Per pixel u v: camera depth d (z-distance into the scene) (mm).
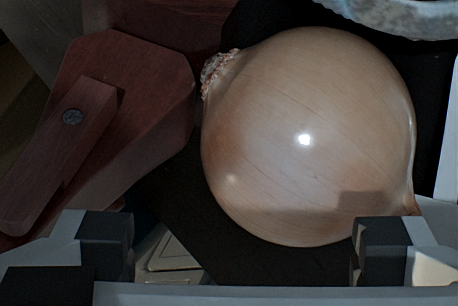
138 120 286
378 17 246
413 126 269
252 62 268
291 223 257
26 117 806
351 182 250
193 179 400
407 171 267
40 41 375
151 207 433
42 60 384
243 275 444
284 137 248
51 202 258
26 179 247
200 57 311
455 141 290
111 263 148
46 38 372
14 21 373
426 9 239
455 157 293
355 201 253
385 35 294
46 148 256
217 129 264
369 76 259
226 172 261
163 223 440
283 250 412
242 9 313
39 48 379
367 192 254
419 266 145
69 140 259
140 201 455
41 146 256
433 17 239
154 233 466
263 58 266
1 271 129
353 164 249
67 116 267
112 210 303
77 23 356
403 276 150
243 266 438
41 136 259
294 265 418
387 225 157
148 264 727
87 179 266
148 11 305
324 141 247
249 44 324
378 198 258
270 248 416
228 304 108
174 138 306
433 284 142
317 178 248
